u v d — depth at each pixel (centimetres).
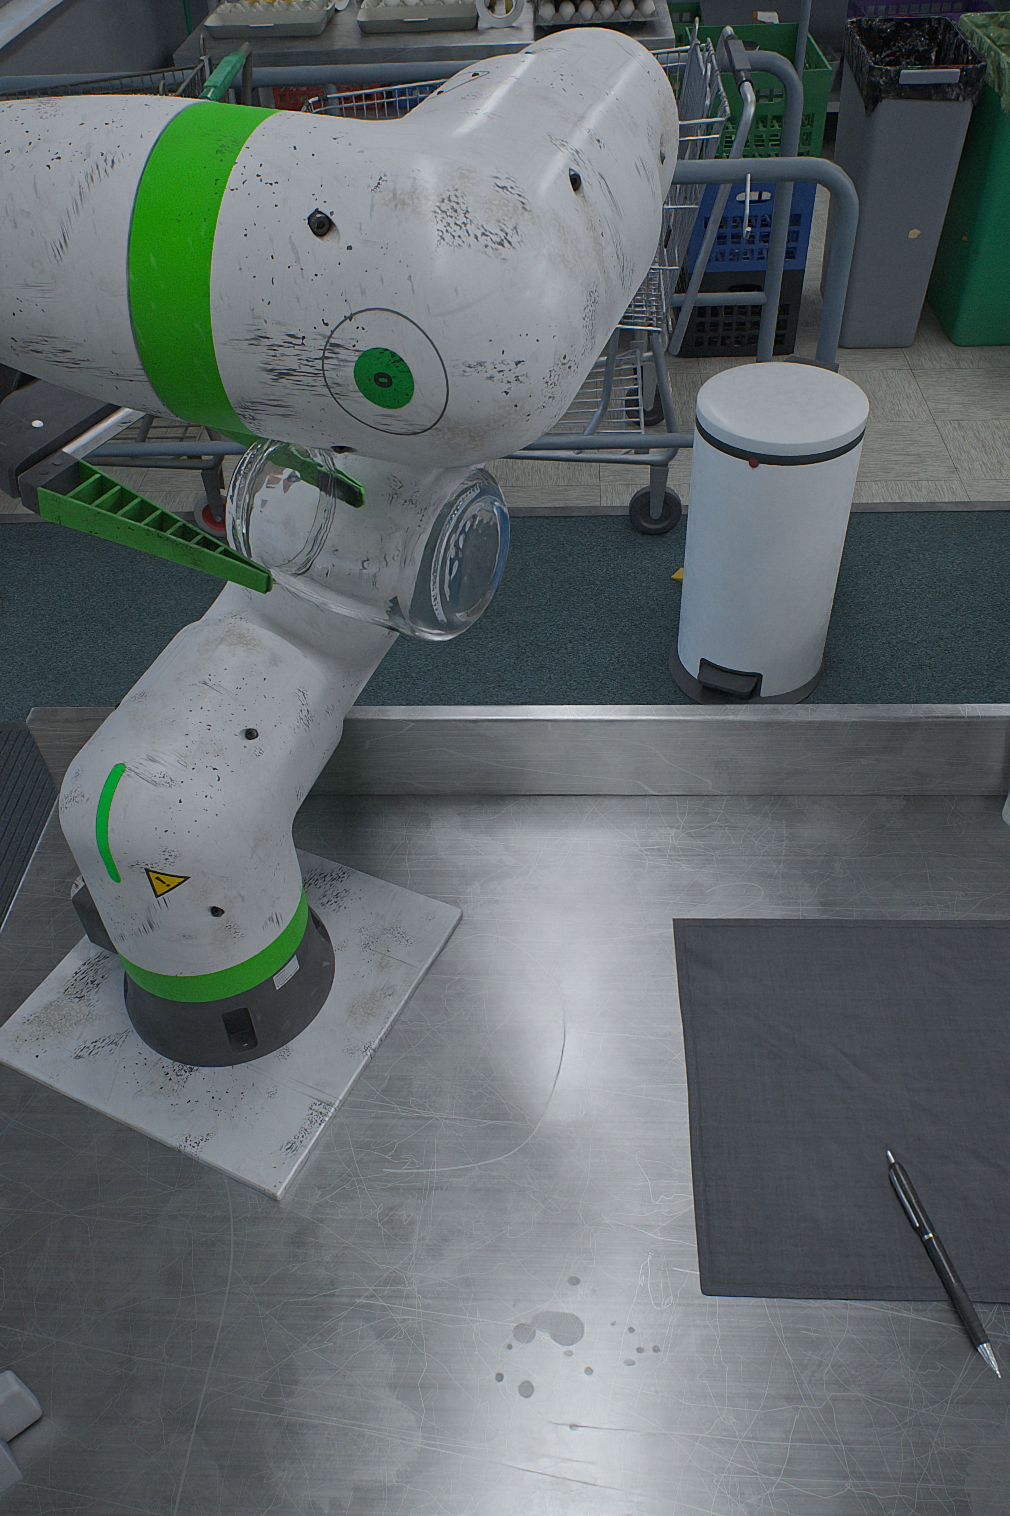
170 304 43.5
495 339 41.3
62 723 99.0
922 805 100.2
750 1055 83.5
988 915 91.6
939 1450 65.4
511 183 41.9
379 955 90.1
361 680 85.5
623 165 48.2
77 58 422.8
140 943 75.9
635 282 50.9
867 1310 70.9
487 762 100.2
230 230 42.0
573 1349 70.0
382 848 99.1
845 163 339.9
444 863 97.7
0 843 222.7
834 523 217.1
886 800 100.8
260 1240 75.5
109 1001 88.0
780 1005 86.4
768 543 216.1
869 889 93.9
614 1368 69.1
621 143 48.7
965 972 87.8
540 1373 69.1
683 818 100.2
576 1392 68.3
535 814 101.2
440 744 99.0
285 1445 66.9
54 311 45.3
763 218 362.6
